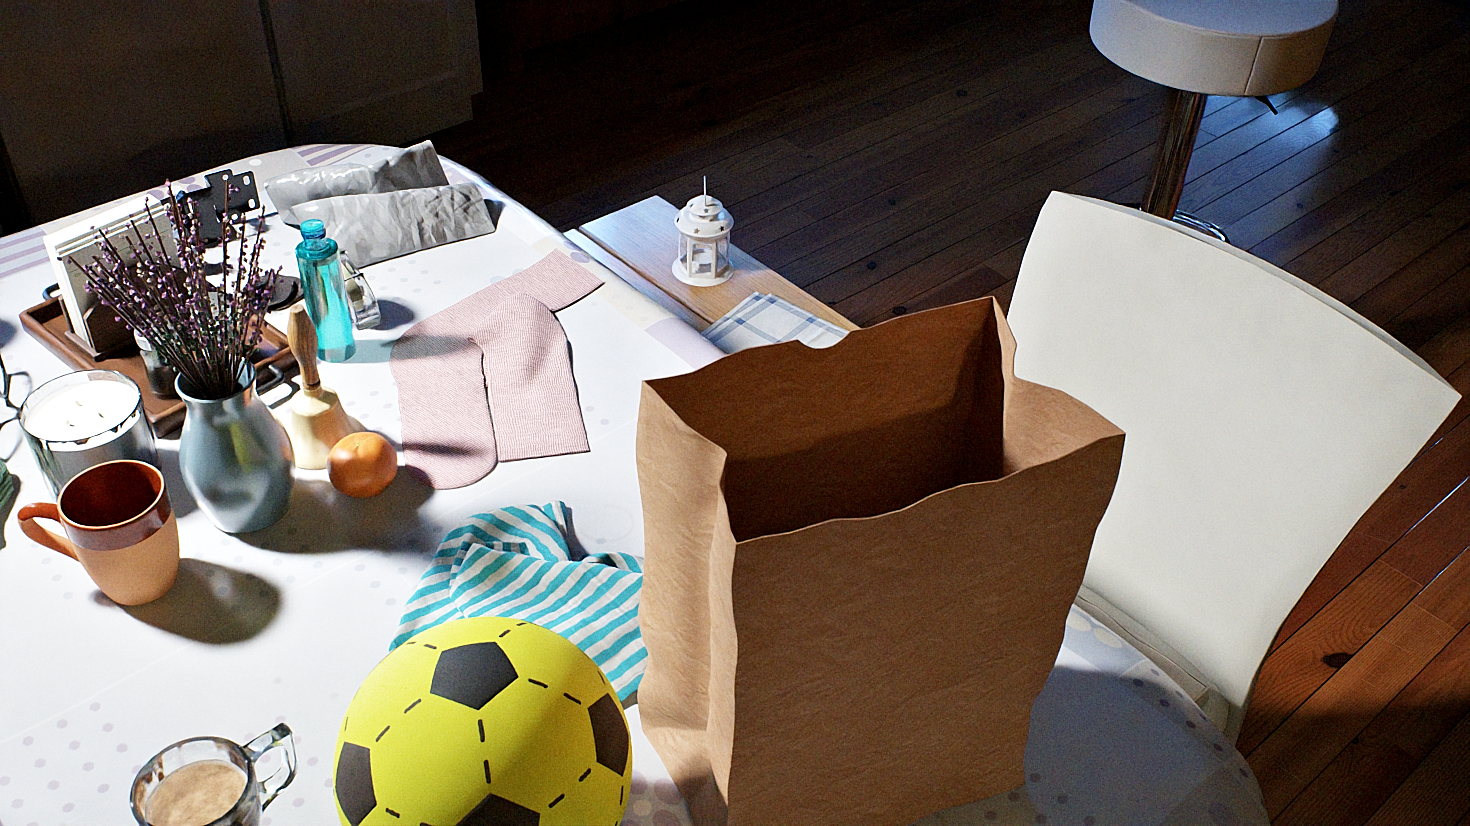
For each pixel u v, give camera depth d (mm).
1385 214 3176
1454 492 2447
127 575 1122
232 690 1096
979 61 3727
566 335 1470
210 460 1165
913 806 1008
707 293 2063
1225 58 1908
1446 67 3789
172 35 2687
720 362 867
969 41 3822
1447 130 3504
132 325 1066
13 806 1008
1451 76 3747
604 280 1535
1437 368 2728
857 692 872
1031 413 882
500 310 1470
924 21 3915
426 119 3294
